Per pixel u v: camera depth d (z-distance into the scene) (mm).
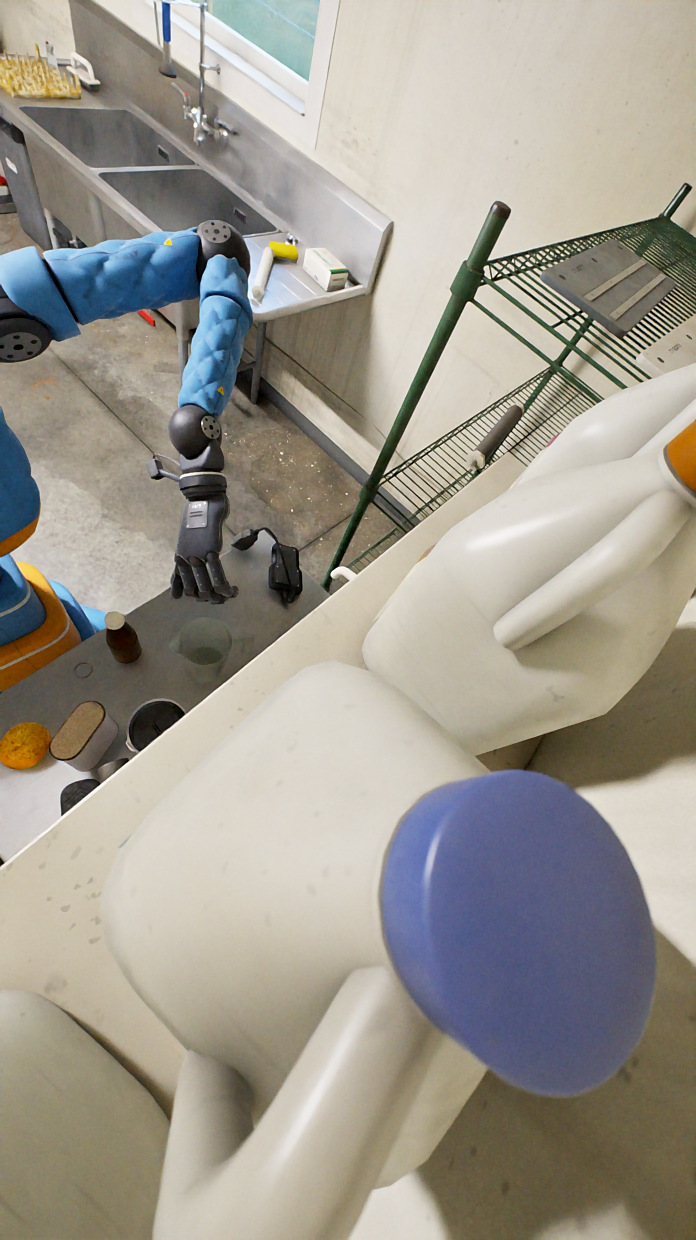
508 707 275
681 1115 131
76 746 621
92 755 677
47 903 264
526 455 1786
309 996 94
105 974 257
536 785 81
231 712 349
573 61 1093
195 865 122
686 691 300
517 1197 148
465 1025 61
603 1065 63
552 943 67
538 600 210
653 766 269
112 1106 200
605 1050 63
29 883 266
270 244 1699
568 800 81
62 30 2067
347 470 2529
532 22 1099
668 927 182
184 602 930
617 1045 64
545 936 67
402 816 91
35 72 1863
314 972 92
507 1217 145
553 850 74
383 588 451
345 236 1707
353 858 95
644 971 70
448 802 78
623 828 248
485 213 1408
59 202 1878
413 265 1650
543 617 210
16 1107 159
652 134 1079
